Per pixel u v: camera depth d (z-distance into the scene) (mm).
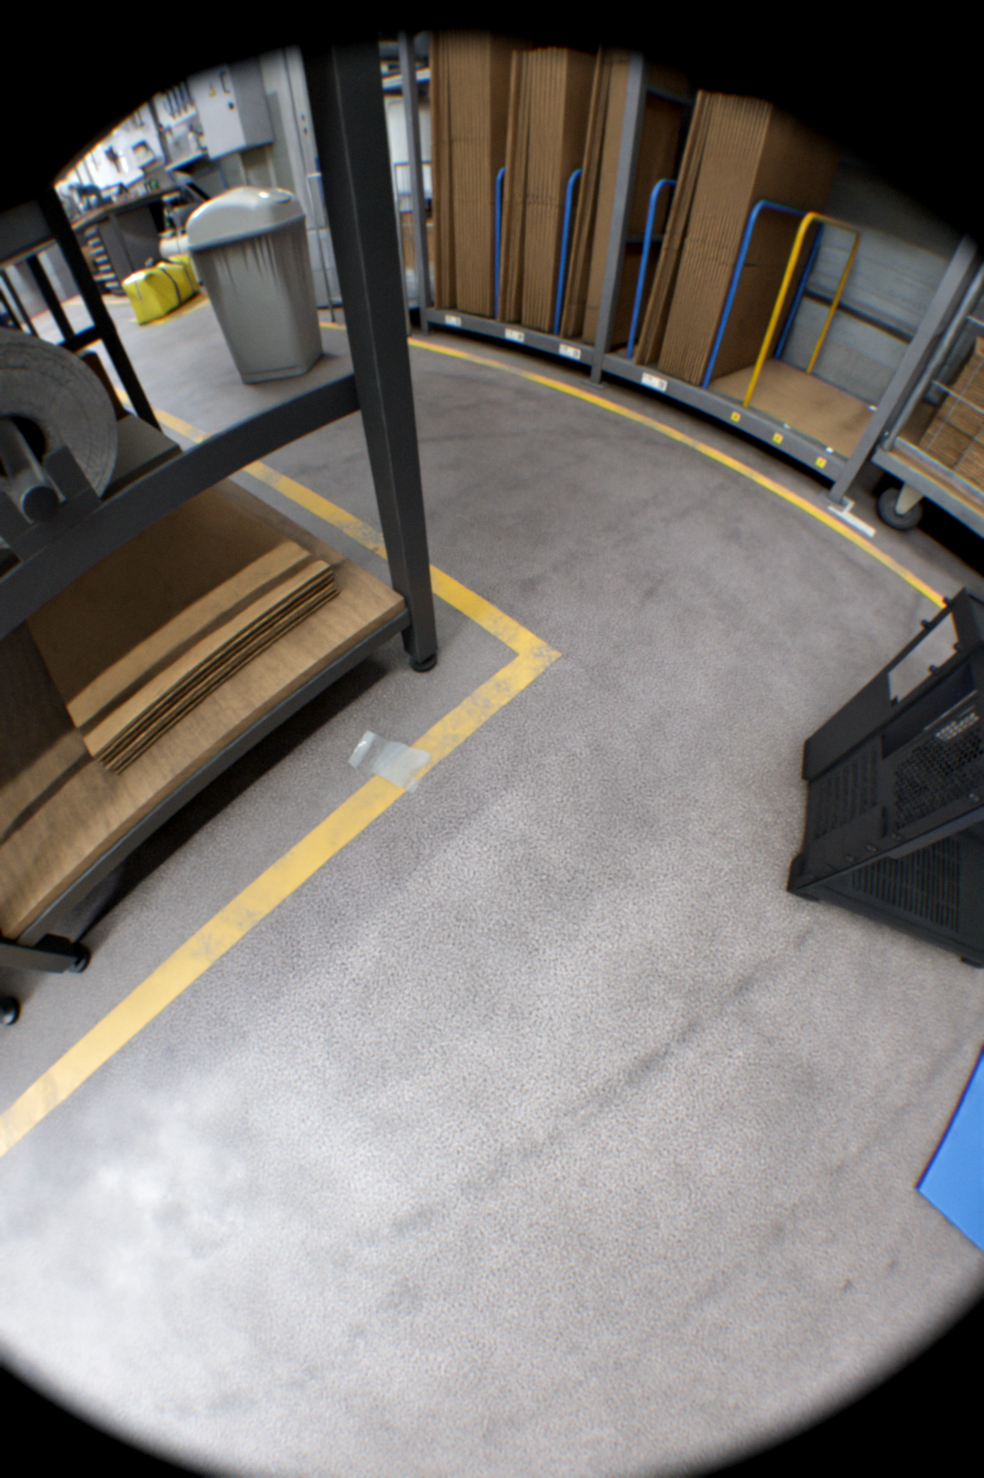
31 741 567
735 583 867
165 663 540
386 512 519
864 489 1061
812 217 587
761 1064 510
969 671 368
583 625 821
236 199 843
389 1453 302
